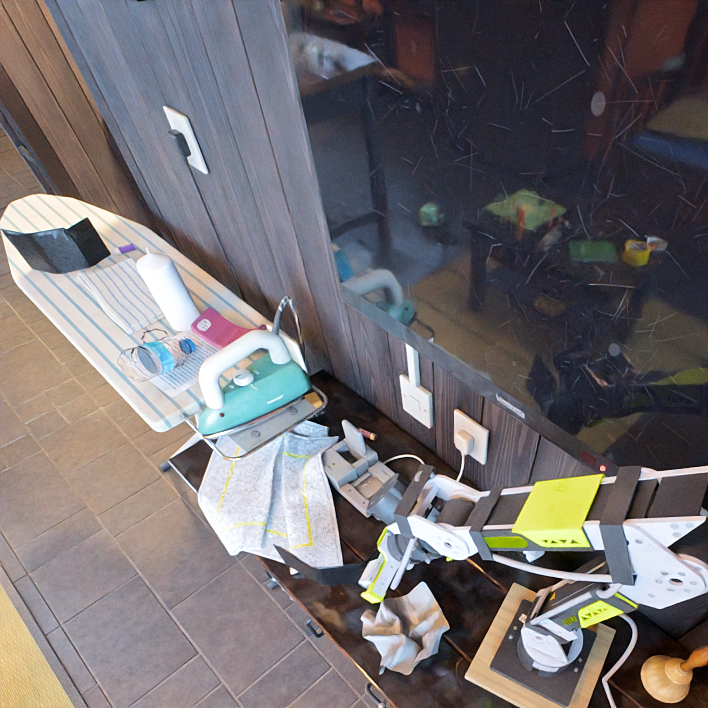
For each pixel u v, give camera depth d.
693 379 0.378
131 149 1.097
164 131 0.922
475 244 0.448
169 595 1.617
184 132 0.851
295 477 0.923
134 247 1.116
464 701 0.724
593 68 0.293
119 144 1.124
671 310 0.355
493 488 0.490
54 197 1.246
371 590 0.610
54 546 1.710
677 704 0.725
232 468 0.942
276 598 1.616
